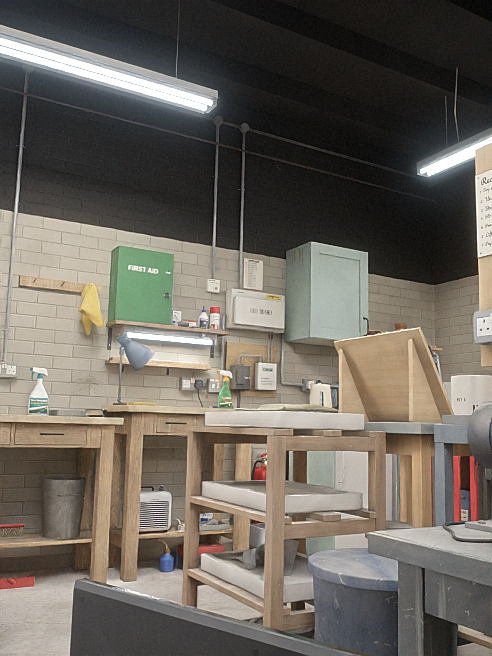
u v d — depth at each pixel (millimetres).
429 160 4108
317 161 4869
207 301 4269
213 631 731
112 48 3666
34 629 2538
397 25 3629
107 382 3871
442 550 1132
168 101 3373
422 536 1261
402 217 5243
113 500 3700
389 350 2222
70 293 3821
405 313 5138
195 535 2374
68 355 3774
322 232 4815
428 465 2036
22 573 3456
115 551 3672
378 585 1540
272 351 4455
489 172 1753
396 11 3507
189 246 4249
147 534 3505
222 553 2370
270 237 4577
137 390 3959
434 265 5351
